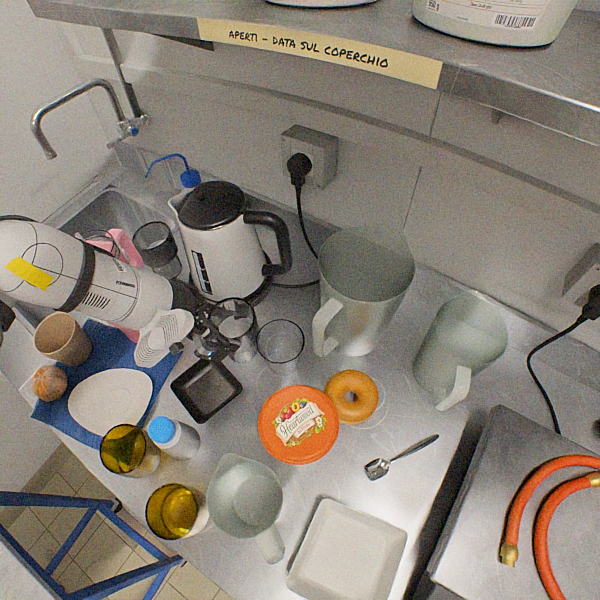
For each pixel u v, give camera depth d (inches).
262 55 19.38
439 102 16.10
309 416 18.49
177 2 10.97
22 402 42.33
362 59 8.21
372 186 22.77
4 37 24.70
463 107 15.56
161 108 28.36
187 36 10.44
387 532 18.36
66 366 24.70
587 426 21.39
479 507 16.28
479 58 7.36
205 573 17.45
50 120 30.84
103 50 26.32
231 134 26.33
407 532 18.55
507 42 7.75
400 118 17.97
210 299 26.56
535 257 19.27
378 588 16.65
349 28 8.44
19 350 25.50
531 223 17.89
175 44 22.00
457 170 17.49
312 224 28.20
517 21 7.29
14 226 9.59
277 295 28.17
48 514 47.53
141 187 36.53
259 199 29.60
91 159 37.13
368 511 19.34
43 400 23.13
